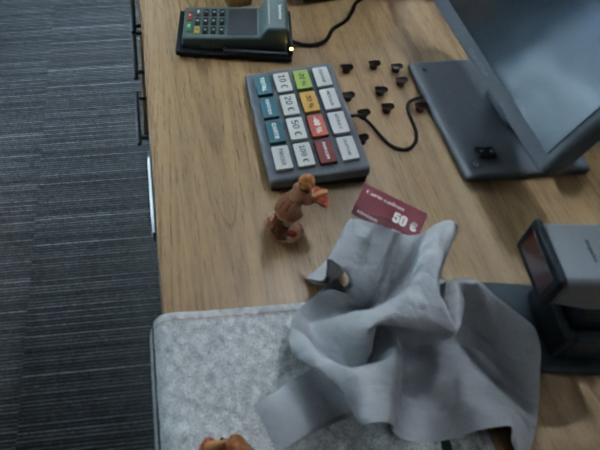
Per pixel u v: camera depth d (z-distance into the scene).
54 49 2.349
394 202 0.835
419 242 0.708
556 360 0.679
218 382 0.667
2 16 2.485
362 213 0.822
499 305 0.656
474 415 0.615
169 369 0.676
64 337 1.578
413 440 0.625
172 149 0.897
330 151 0.850
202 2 1.142
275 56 1.020
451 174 0.871
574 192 0.851
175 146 0.901
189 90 0.982
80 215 1.833
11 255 1.739
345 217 0.819
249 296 0.740
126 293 1.663
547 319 0.688
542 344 0.691
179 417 0.641
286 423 0.630
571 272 0.586
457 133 0.904
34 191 1.892
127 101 2.162
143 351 1.555
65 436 1.418
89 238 1.779
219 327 0.710
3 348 1.557
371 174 0.869
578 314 0.654
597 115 0.683
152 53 1.042
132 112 2.126
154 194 0.843
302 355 0.638
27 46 2.359
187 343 0.695
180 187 0.850
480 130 0.909
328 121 0.894
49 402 1.469
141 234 1.790
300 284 0.752
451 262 0.775
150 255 1.743
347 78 1.005
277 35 1.002
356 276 0.686
